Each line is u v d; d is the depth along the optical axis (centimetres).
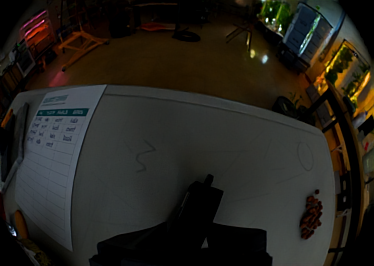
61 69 137.3
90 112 16.8
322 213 10.5
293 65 191.0
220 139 17.1
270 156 16.6
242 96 130.1
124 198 12.3
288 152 17.2
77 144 14.1
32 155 11.3
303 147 18.2
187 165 15.0
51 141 13.4
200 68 145.4
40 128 14.0
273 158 16.5
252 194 13.8
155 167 14.5
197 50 170.0
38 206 7.9
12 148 8.5
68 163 12.7
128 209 11.8
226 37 225.0
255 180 14.7
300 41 140.5
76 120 15.9
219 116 18.9
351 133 22.8
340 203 62.5
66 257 5.7
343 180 72.8
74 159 13.1
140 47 163.9
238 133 17.8
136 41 175.8
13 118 10.9
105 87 19.5
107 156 14.3
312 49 132.2
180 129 17.1
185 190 13.6
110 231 10.1
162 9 198.9
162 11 204.1
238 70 156.1
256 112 20.3
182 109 18.7
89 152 14.1
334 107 37.8
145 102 18.7
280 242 10.1
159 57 150.5
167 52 158.8
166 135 16.5
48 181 10.5
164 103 18.9
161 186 13.5
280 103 96.0
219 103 20.1
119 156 14.5
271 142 17.8
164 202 12.7
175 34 186.6
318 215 10.8
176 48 167.2
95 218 10.4
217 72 145.6
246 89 137.4
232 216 12.4
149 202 12.5
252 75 156.3
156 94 19.7
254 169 15.4
